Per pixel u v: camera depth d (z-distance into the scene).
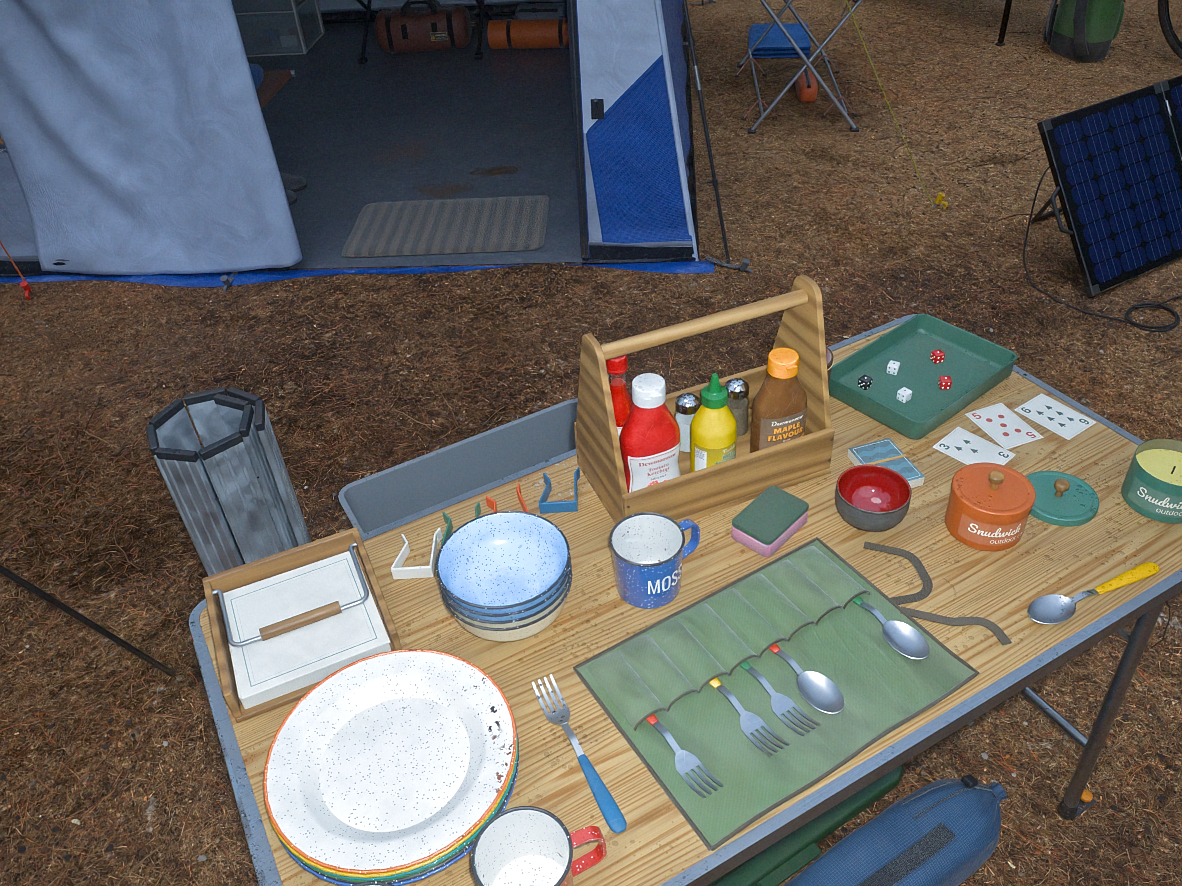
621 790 0.942
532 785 0.951
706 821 0.908
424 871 0.861
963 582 1.123
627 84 2.924
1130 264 2.913
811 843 1.595
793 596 1.109
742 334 2.828
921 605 1.100
